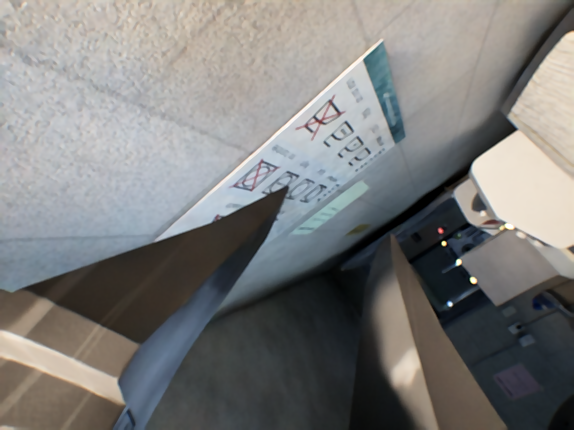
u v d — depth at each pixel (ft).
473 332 11.518
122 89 0.931
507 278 5.947
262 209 0.336
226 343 6.061
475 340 11.486
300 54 1.237
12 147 0.896
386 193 5.163
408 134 3.013
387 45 1.534
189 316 0.254
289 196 2.500
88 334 0.182
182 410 4.570
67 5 0.701
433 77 2.193
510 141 4.586
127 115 1.017
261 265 4.293
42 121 0.878
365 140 2.417
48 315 0.183
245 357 6.235
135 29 0.812
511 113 3.822
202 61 1.007
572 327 0.874
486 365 11.343
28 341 0.175
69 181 1.111
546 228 4.397
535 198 4.454
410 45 1.657
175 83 1.018
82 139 0.997
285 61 1.221
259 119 1.436
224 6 0.896
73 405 0.210
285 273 6.391
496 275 5.998
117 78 0.894
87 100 0.898
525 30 2.455
